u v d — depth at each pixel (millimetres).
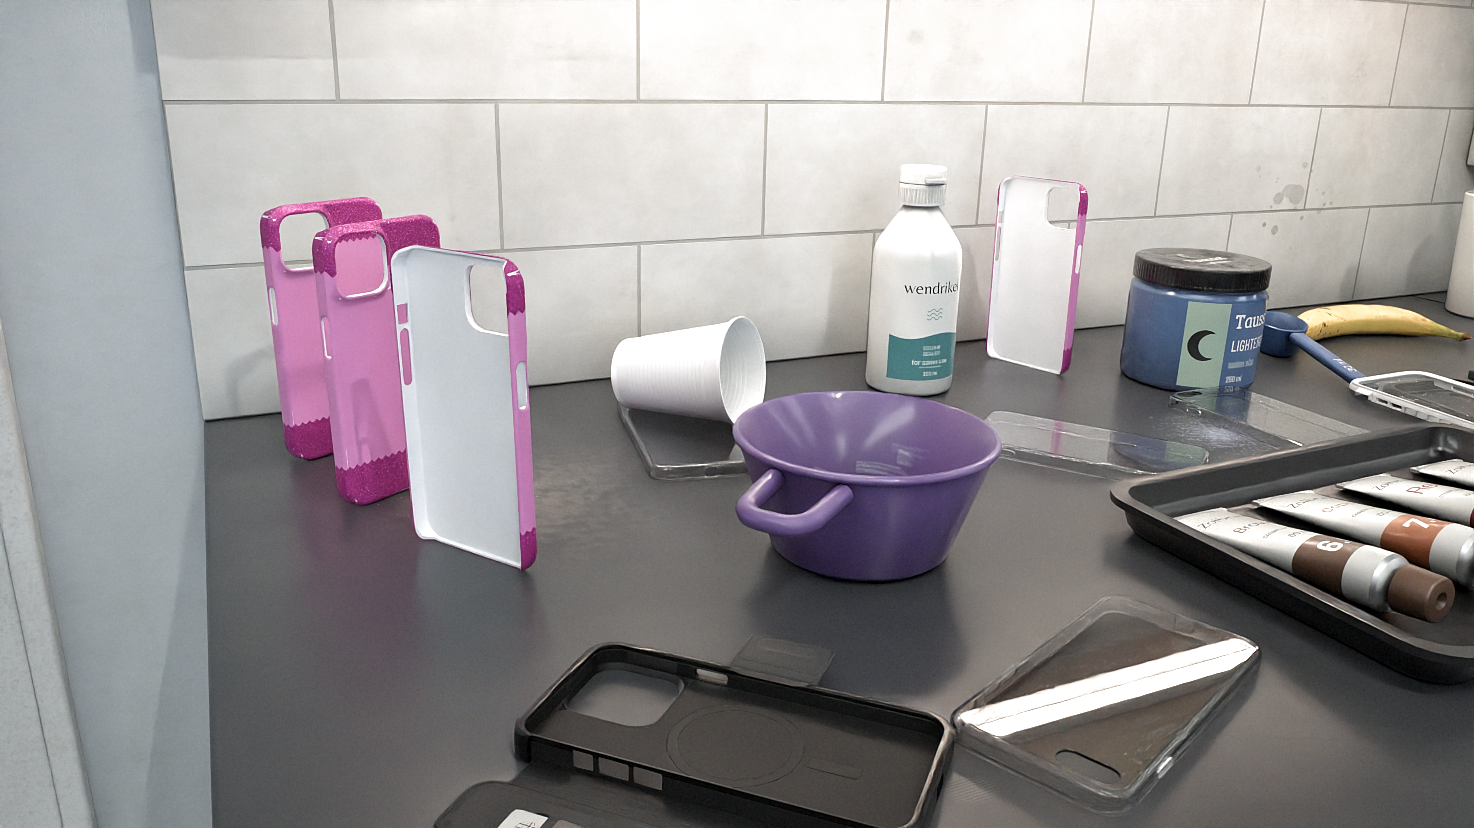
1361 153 1106
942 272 776
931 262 771
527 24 727
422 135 720
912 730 405
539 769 380
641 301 819
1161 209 1012
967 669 451
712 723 406
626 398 712
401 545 548
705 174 812
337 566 524
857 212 876
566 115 756
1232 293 803
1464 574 512
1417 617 474
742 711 414
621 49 759
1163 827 360
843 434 599
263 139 680
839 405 599
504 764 384
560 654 454
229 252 691
